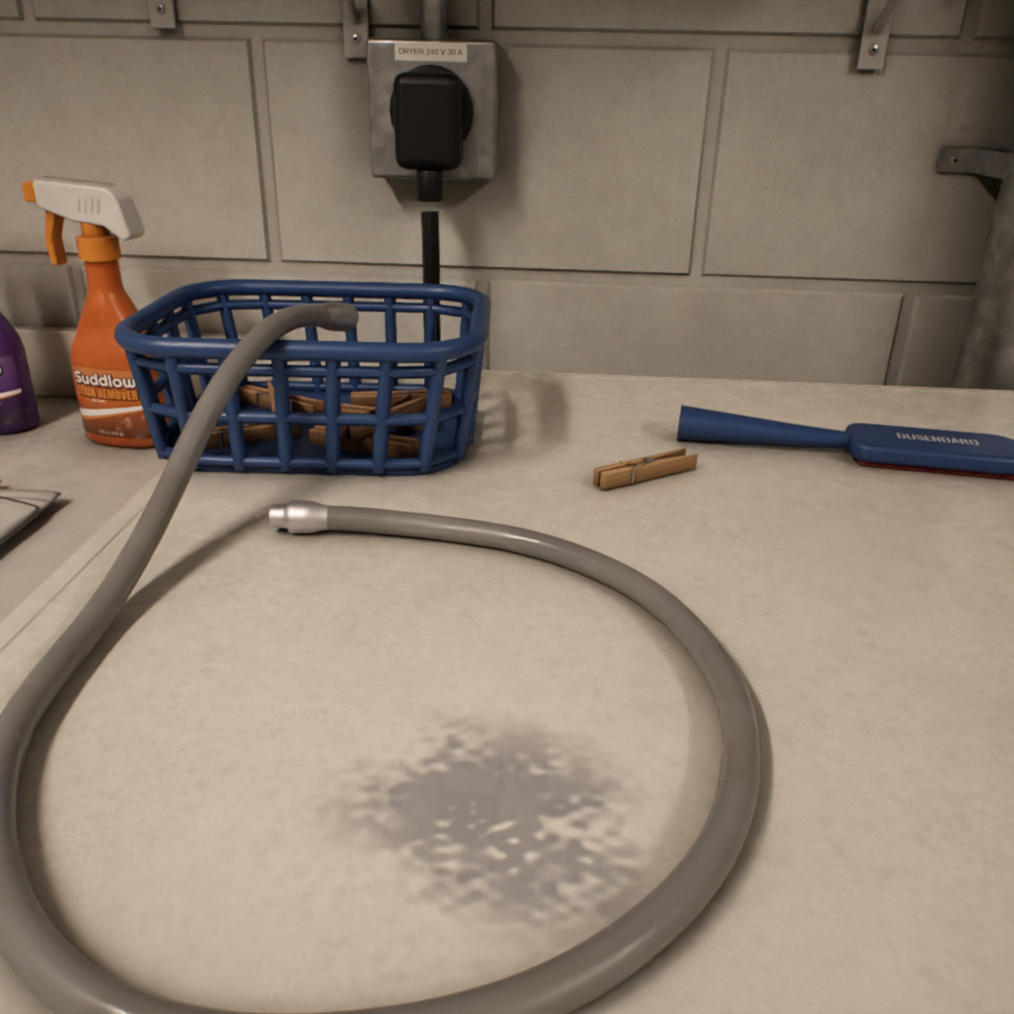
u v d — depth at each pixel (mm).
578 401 672
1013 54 744
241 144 811
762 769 313
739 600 416
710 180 802
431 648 376
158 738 321
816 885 268
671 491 526
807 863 276
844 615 406
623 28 751
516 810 292
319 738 323
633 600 409
